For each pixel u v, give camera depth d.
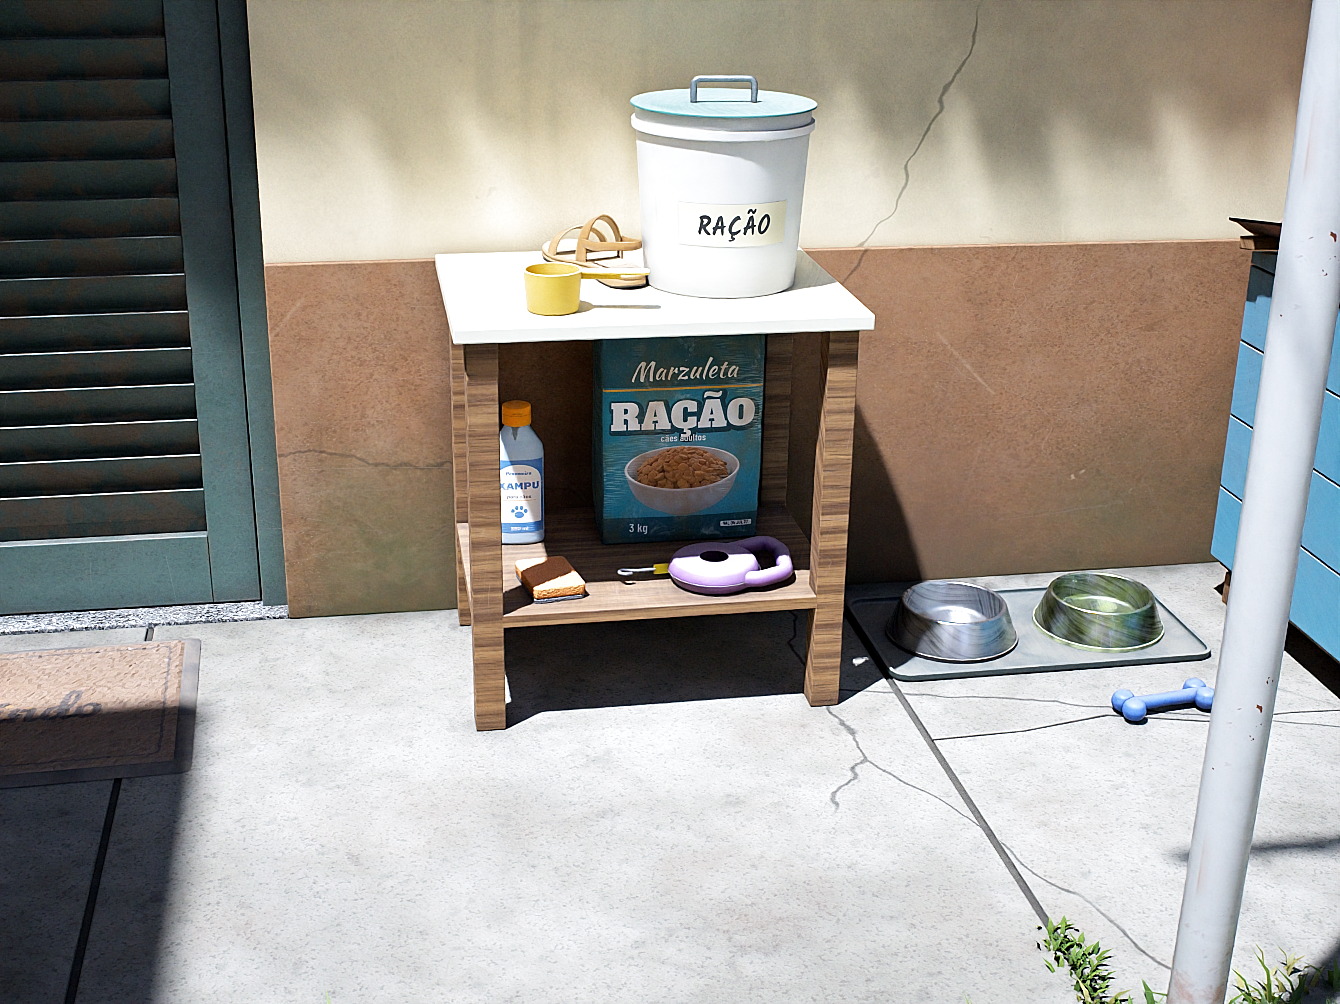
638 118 2.213
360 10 2.323
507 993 1.783
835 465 2.252
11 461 2.531
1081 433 2.742
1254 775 1.385
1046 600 2.615
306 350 2.469
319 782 2.171
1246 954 1.862
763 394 2.560
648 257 2.272
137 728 2.274
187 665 2.451
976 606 2.630
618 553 2.444
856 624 2.620
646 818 2.105
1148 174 2.615
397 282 2.457
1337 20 1.169
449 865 2.003
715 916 1.917
